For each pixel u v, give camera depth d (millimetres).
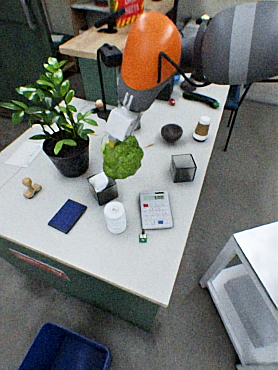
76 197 804
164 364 1068
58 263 702
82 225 730
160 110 1184
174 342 1123
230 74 428
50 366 1054
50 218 746
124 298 722
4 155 945
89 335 1140
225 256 922
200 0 2200
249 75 421
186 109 1193
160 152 966
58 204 783
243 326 1045
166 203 765
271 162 1989
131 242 692
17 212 760
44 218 745
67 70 3175
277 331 951
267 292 702
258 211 1646
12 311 1209
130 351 1099
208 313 1208
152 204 760
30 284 1299
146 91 519
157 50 450
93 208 774
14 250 821
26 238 697
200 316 1199
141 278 621
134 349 1104
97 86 1155
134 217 752
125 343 1119
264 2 383
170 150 975
